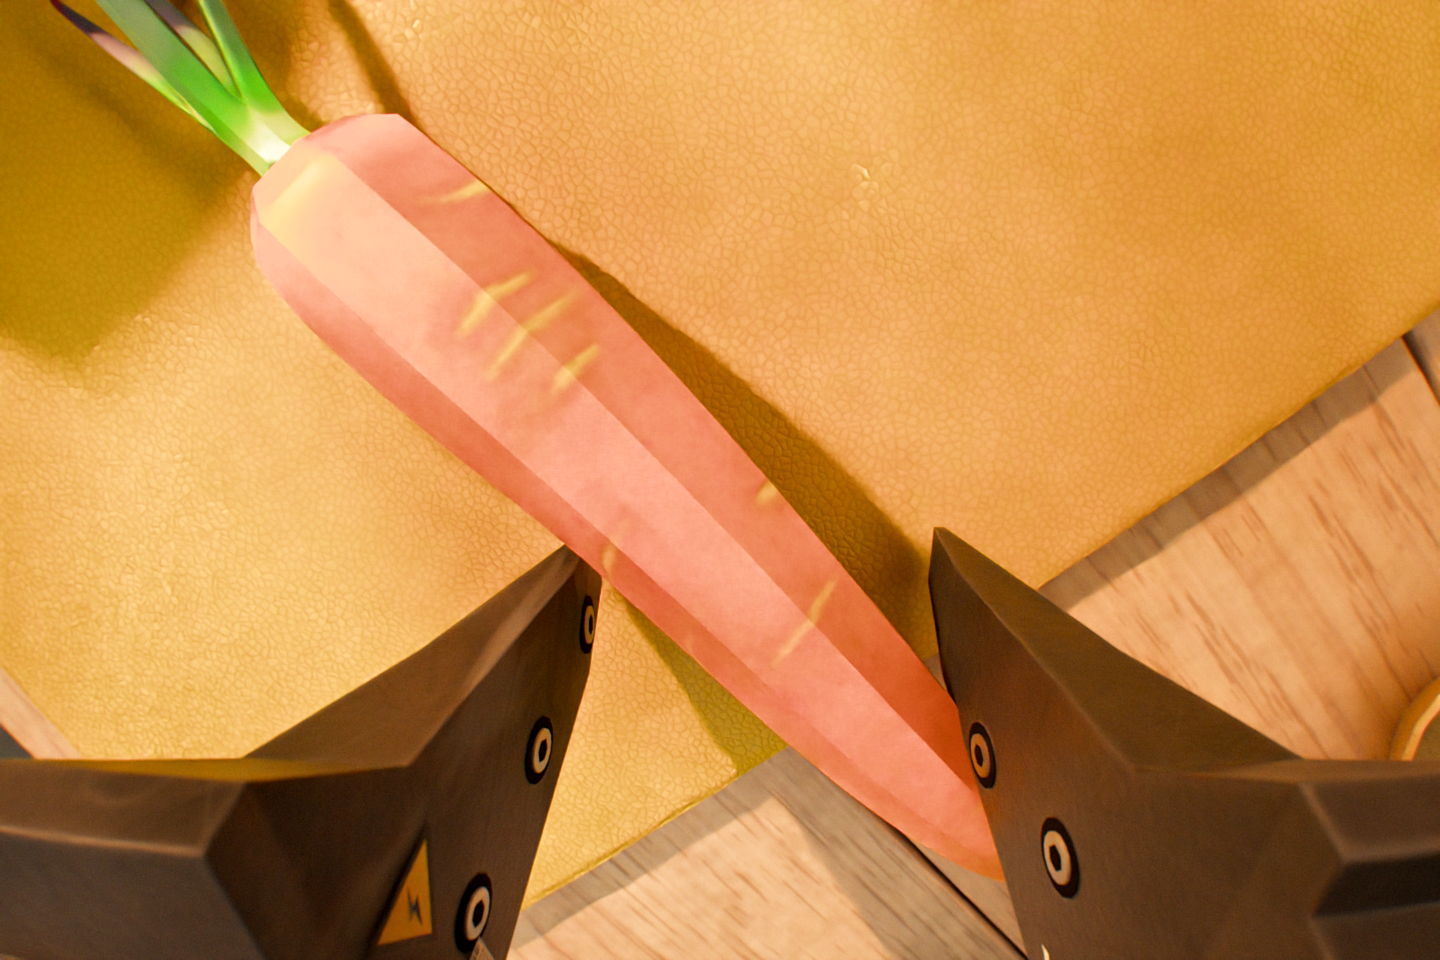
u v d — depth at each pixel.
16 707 0.145
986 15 0.111
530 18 0.111
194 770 0.057
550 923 0.155
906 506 0.129
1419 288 0.119
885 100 0.114
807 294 0.121
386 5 0.111
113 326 0.123
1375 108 0.112
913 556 0.131
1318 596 0.136
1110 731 0.075
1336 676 0.140
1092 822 0.077
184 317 0.122
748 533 0.102
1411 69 0.110
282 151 0.099
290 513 0.130
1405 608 0.136
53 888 0.051
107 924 0.052
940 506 0.129
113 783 0.052
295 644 0.136
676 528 0.100
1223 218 0.117
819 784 0.146
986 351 0.123
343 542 0.132
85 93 0.114
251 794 0.053
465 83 0.114
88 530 0.132
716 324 0.122
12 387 0.126
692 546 0.100
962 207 0.117
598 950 0.156
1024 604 0.099
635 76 0.113
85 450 0.128
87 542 0.132
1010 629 0.094
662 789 0.143
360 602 0.134
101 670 0.139
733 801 0.147
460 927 0.083
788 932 0.154
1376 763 0.059
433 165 0.097
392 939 0.070
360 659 0.137
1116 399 0.124
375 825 0.068
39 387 0.125
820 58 0.112
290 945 0.056
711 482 0.101
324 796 0.061
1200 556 0.134
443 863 0.080
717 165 0.116
